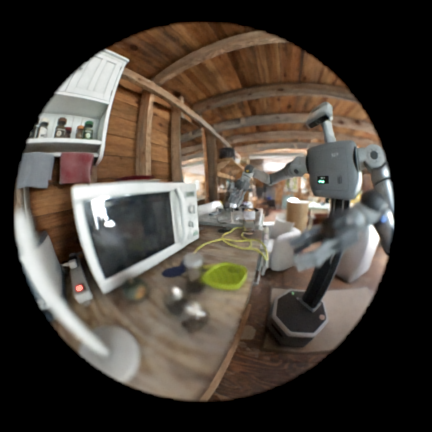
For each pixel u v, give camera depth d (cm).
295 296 67.9
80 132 29.5
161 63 45.0
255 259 41.2
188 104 109.6
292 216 226.3
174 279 33.3
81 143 26.8
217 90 86.2
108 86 25.8
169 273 36.0
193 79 69.3
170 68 49.3
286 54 25.4
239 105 110.9
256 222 80.6
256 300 99.4
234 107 116.3
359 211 11.2
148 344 12.1
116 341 10.1
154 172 96.5
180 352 11.5
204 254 48.9
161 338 14.0
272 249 148.4
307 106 78.1
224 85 77.9
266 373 25.0
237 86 77.7
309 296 54.3
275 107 101.4
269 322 58.8
